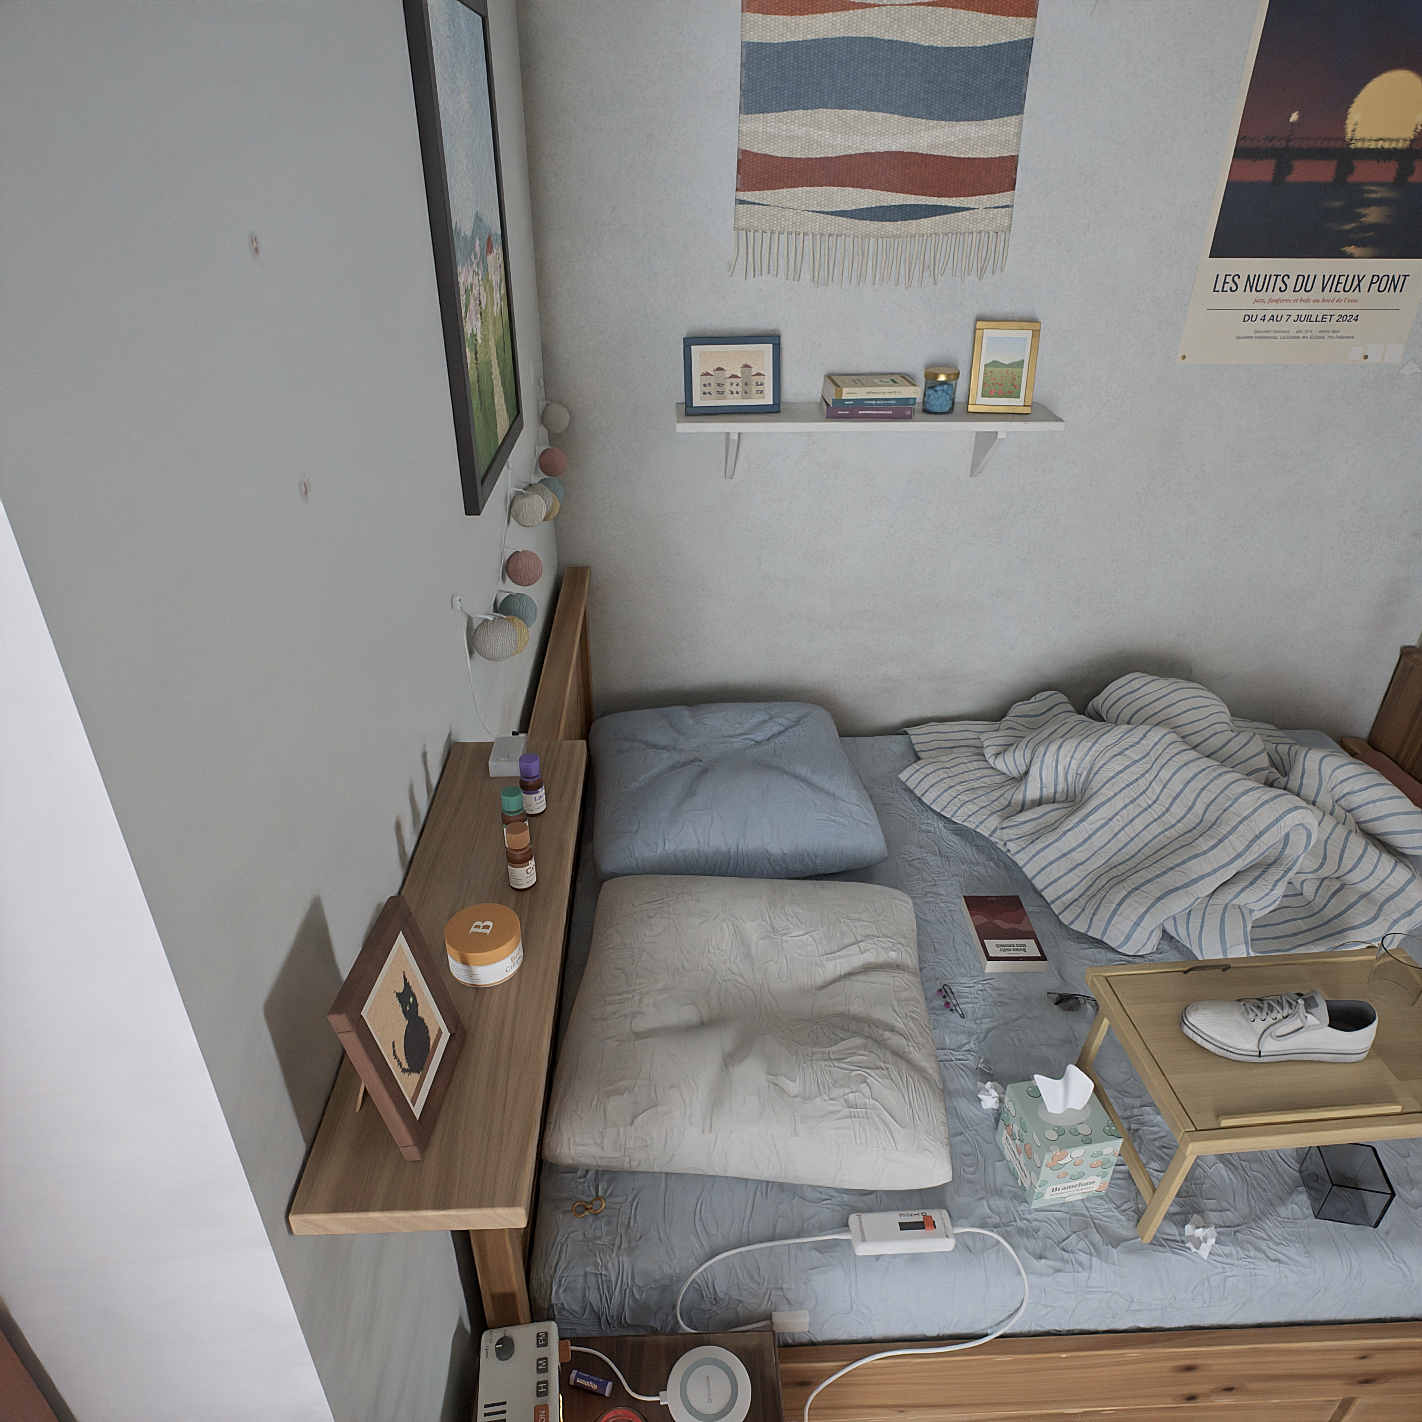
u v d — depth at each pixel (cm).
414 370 103.0
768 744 217.5
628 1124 135.7
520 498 158.4
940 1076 145.1
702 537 229.9
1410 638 251.2
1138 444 223.2
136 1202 60.9
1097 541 234.5
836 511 228.1
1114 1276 131.5
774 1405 113.4
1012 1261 132.2
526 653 179.7
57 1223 61.6
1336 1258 133.3
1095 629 246.1
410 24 101.3
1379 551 238.8
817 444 220.2
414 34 101.7
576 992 173.3
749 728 223.4
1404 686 250.7
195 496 55.0
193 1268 64.5
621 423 216.1
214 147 57.9
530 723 168.1
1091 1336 135.0
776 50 181.5
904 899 177.3
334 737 77.0
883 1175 134.0
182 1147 58.5
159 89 51.7
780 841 191.6
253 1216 62.0
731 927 165.2
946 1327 134.4
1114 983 143.3
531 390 191.5
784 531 230.0
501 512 155.1
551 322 205.2
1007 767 219.9
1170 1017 137.8
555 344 207.3
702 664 246.5
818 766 207.5
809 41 181.1
